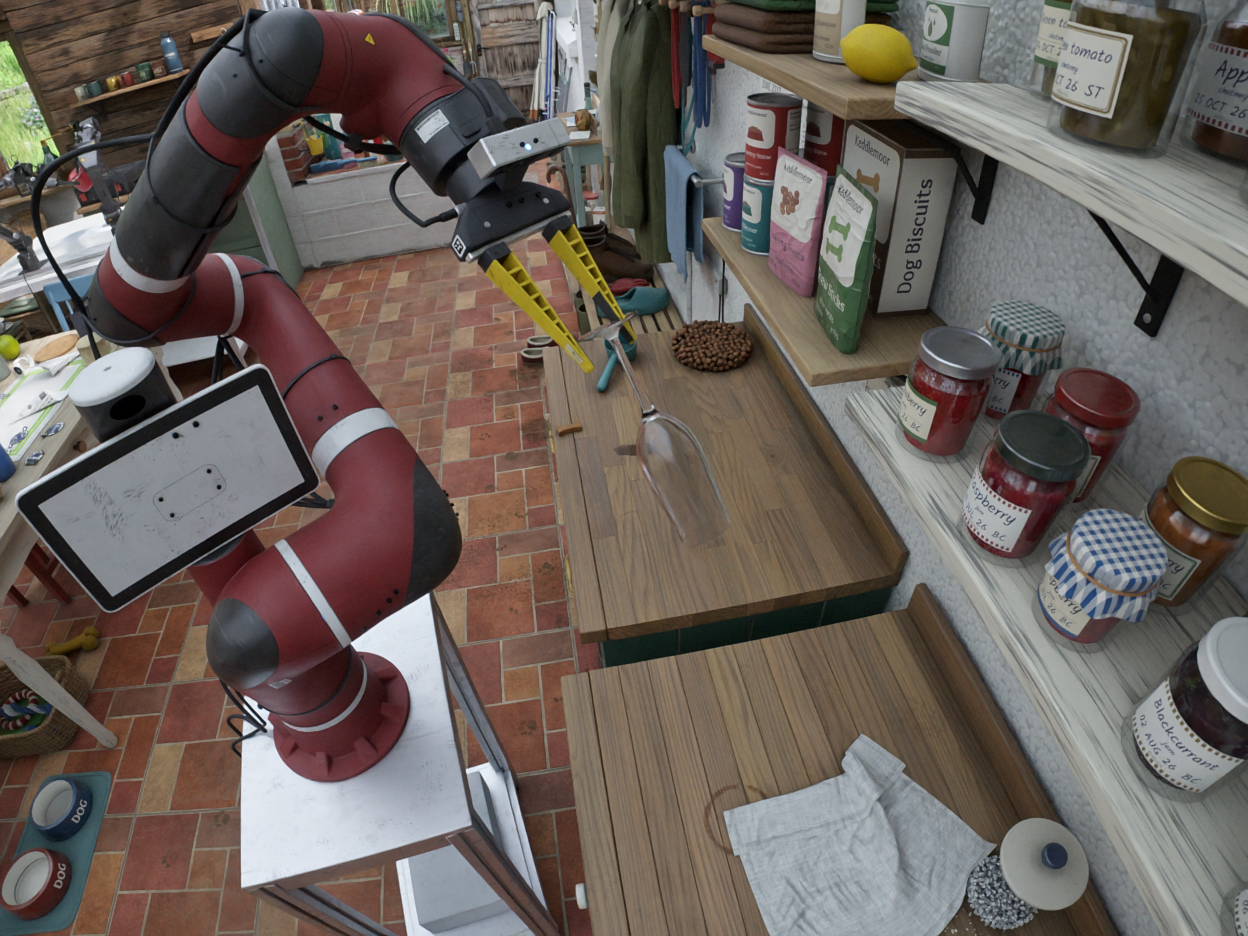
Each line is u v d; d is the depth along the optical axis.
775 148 0.840
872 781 0.731
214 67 0.427
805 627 1.074
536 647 1.975
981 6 0.501
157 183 0.488
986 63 0.608
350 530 0.656
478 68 6.394
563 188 5.023
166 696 1.858
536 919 1.162
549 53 5.970
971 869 0.658
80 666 1.934
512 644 1.986
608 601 0.997
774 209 0.847
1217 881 0.283
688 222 1.803
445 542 0.705
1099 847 0.599
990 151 0.359
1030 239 0.610
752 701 0.860
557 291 3.740
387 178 4.001
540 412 2.869
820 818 0.734
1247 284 0.216
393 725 0.879
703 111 1.543
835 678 0.877
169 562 0.587
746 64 0.730
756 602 0.984
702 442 1.268
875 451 0.589
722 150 1.584
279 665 0.615
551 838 1.545
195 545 0.602
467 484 2.543
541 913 1.158
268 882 0.722
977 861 0.668
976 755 0.775
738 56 0.751
